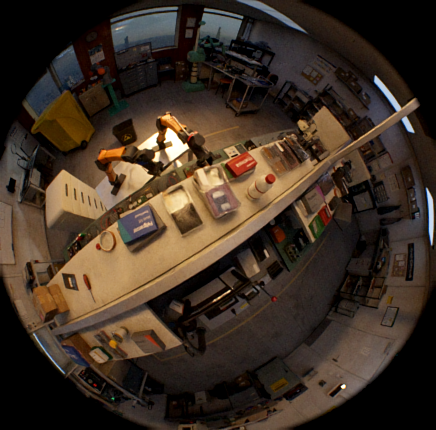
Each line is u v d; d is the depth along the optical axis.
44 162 0.963
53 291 0.181
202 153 0.643
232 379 1.075
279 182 0.613
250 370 1.195
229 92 1.945
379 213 1.663
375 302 0.845
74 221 0.777
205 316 0.675
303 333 1.552
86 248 0.363
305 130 1.109
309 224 0.570
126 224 0.365
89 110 1.347
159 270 0.428
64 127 0.705
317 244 1.981
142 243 0.404
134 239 0.369
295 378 0.591
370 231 2.086
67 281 0.277
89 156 1.462
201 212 0.505
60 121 0.552
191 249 0.469
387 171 1.136
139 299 0.282
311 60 1.042
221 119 2.123
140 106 1.877
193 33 0.971
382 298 0.730
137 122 1.782
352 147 0.394
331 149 1.338
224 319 0.691
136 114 1.816
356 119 1.181
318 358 0.849
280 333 1.496
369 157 1.493
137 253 0.422
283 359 1.328
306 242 0.996
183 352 1.164
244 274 0.867
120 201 0.810
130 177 0.895
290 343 1.462
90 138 1.513
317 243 1.985
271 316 1.551
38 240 0.657
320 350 1.004
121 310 0.255
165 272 0.445
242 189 0.560
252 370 1.198
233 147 1.064
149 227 0.381
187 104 2.080
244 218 0.535
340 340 0.873
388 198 1.238
